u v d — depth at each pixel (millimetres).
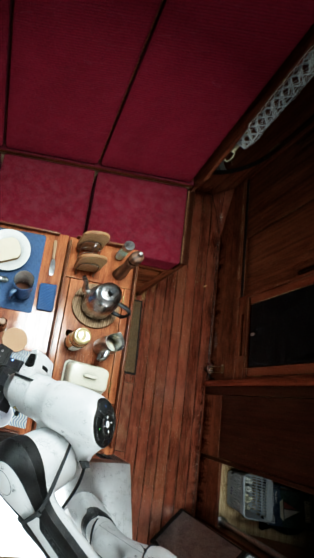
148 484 1431
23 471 274
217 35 834
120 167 1262
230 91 941
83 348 816
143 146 1154
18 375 398
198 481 1431
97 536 660
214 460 1361
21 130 1201
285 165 1363
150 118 1059
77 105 1069
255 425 1190
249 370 1297
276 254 1315
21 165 1280
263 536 1278
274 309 1236
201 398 1517
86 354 812
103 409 293
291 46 827
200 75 919
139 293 1590
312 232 1168
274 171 1421
